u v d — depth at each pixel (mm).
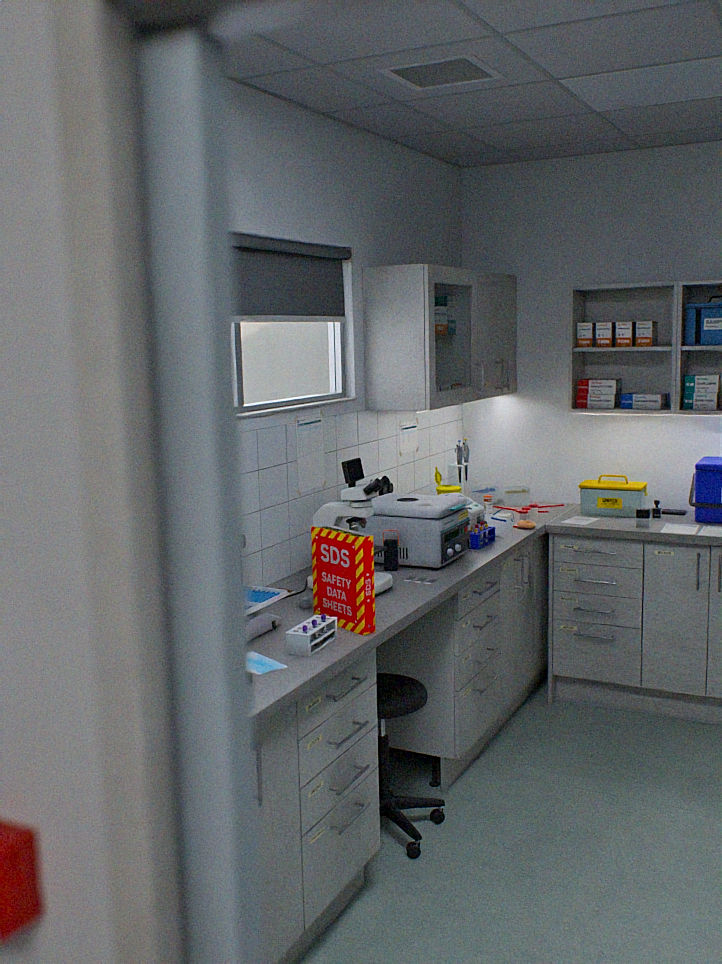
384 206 4339
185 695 845
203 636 826
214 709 832
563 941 2907
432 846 3460
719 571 4244
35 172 785
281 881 2611
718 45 2996
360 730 3002
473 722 3935
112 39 740
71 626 841
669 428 4840
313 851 2766
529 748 4247
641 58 3120
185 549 821
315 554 3124
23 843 883
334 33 2780
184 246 777
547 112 3867
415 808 3739
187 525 816
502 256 5106
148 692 815
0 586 875
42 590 851
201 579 818
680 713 4523
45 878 904
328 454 3982
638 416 4901
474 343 4562
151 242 791
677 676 4439
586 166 4842
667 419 4838
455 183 5080
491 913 3055
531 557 4556
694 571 4336
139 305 782
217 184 778
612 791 3836
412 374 4127
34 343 813
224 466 806
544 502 5168
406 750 4258
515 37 2860
